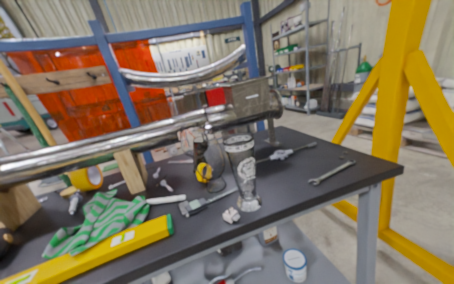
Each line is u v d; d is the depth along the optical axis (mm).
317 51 4034
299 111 4444
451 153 729
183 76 1348
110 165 3444
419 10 719
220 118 735
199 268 1058
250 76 1394
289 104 4672
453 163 733
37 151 633
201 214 527
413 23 729
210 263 1071
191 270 1057
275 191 557
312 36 4060
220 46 5665
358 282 793
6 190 668
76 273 431
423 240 1210
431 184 1612
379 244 1219
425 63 746
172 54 5228
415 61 744
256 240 1150
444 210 1379
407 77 775
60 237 521
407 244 993
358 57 3114
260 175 653
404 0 723
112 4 4716
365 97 941
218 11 5372
